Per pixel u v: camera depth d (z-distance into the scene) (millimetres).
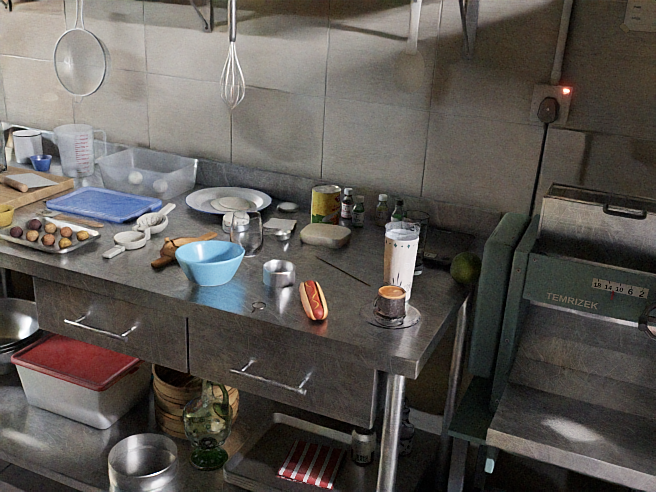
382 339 1376
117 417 2122
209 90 2131
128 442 1987
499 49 1759
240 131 2133
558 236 1485
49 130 2437
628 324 1531
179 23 2097
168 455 1995
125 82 2244
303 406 1459
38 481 2190
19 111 2464
